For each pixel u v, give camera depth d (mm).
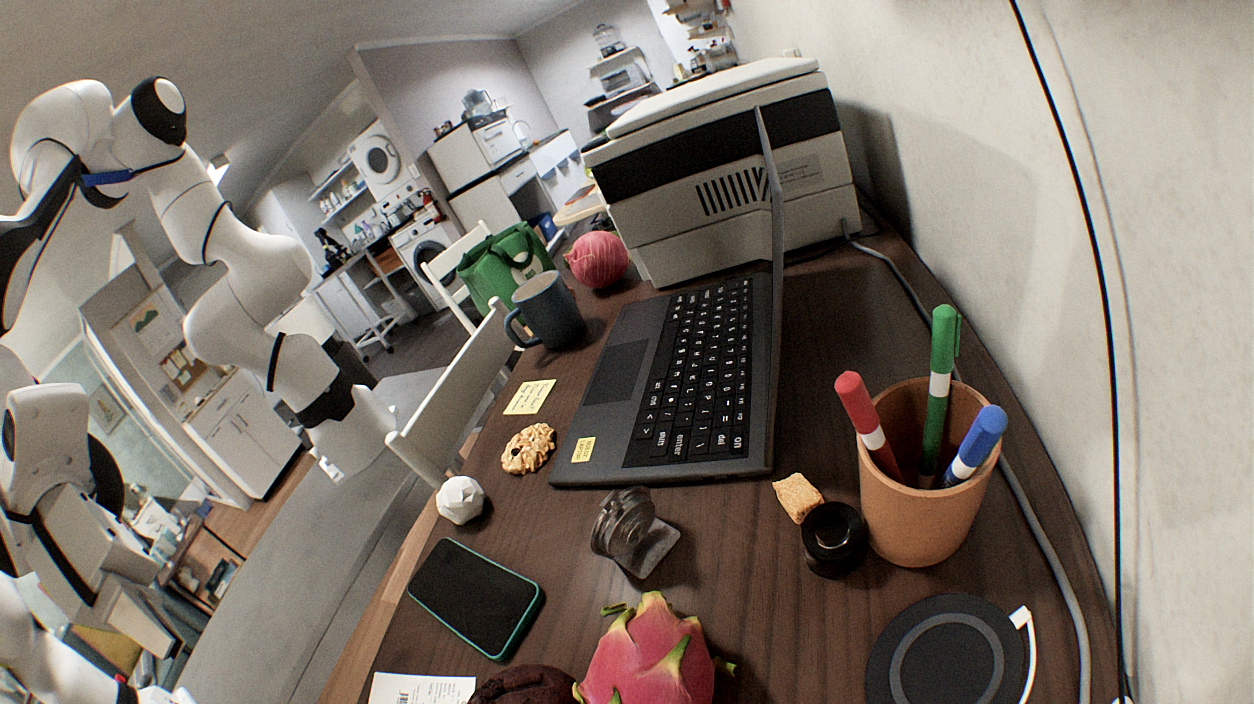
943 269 413
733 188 527
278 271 490
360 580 431
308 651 330
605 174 540
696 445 356
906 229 512
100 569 80
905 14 266
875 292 430
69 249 1065
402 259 3541
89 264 1429
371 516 494
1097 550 149
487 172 3014
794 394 371
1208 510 58
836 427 323
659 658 173
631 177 538
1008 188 227
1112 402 125
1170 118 62
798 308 467
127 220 1614
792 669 193
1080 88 113
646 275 649
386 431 646
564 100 5244
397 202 3274
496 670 256
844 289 458
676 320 528
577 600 290
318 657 339
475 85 3795
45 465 76
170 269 3120
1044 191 182
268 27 1333
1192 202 64
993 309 305
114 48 519
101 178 241
